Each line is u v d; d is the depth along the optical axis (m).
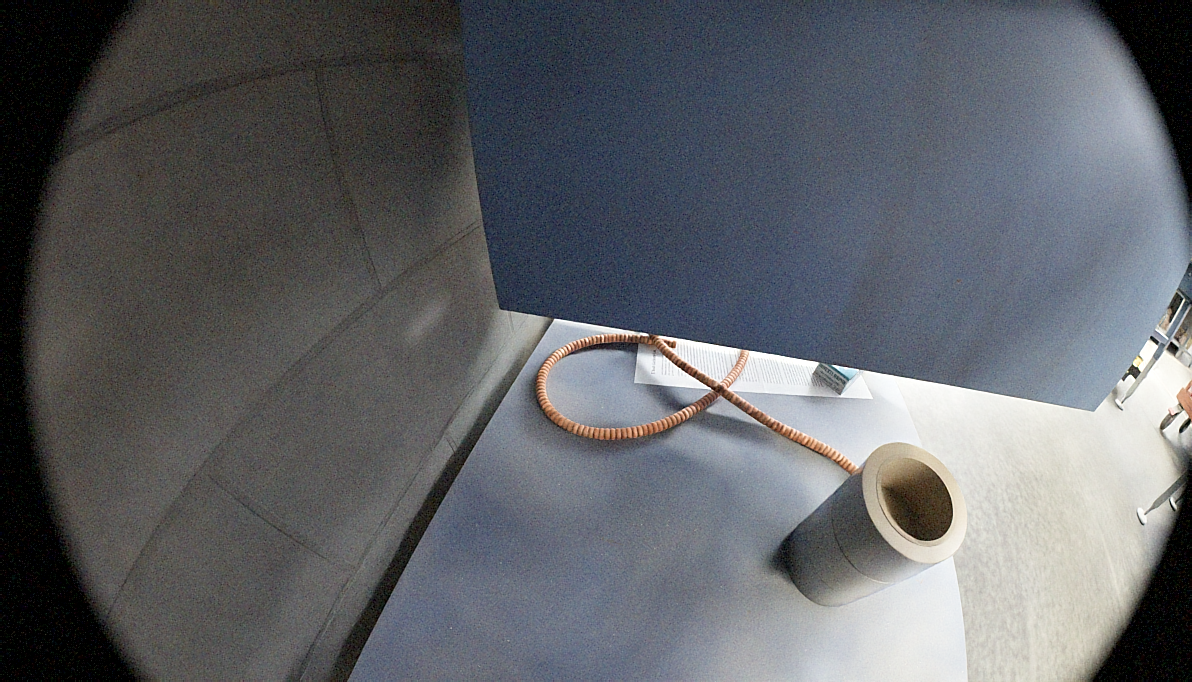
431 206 0.309
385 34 0.182
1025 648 0.173
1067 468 0.413
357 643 0.225
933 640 0.180
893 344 0.183
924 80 0.094
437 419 0.379
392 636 0.214
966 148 0.103
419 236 0.303
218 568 0.109
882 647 0.194
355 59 0.169
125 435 0.065
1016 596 0.258
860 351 0.193
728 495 0.355
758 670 0.205
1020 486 0.430
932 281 0.151
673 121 0.145
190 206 0.096
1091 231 0.082
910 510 0.223
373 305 0.263
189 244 0.101
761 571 0.283
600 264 0.205
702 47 0.120
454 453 0.421
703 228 0.176
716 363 0.526
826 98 0.118
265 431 0.166
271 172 0.143
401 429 0.317
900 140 0.116
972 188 0.113
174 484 0.092
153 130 0.058
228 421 0.137
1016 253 0.118
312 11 0.116
